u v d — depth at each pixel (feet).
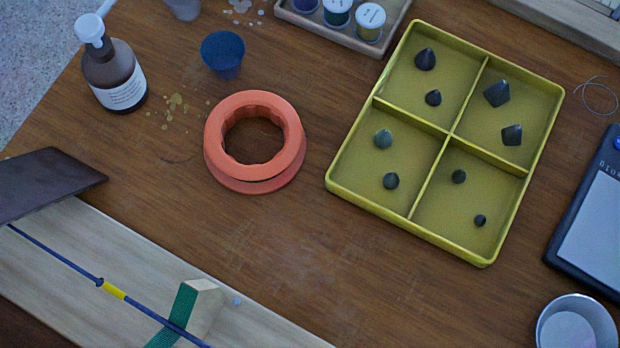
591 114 2.124
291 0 2.239
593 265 1.864
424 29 2.164
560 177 2.043
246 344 1.798
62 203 1.937
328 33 2.174
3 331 1.857
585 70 2.183
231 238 1.965
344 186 2.013
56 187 1.823
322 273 1.930
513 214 1.910
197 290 1.481
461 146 2.038
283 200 2.009
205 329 1.761
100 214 1.927
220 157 1.944
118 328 1.809
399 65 2.164
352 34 2.205
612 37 2.141
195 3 2.260
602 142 2.026
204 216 1.989
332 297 1.905
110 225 1.915
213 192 2.016
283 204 2.004
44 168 1.897
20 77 5.476
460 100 2.121
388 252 1.954
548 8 2.177
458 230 1.966
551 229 1.982
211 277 1.867
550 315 1.868
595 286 1.858
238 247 1.956
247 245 1.958
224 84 2.148
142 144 2.071
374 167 2.036
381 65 2.178
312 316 1.885
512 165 1.979
